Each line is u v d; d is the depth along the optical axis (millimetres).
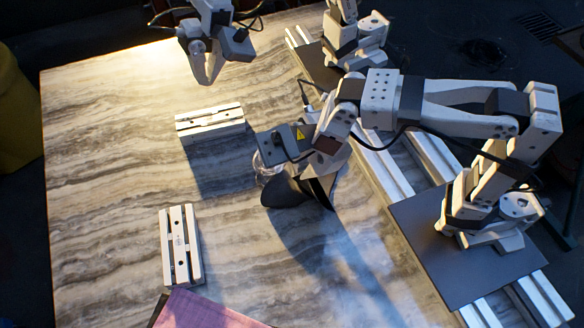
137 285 521
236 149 648
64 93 713
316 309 507
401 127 338
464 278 486
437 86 344
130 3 2107
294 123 433
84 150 642
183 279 498
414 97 335
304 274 533
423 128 331
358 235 565
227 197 597
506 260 499
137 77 738
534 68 1890
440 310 508
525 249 508
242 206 589
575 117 1151
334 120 359
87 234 560
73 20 2045
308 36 749
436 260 498
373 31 642
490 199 395
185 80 735
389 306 510
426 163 617
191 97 711
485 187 380
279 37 807
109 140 655
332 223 575
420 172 627
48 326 1206
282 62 766
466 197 424
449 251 505
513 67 1891
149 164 629
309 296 516
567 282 1305
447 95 344
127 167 625
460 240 506
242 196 599
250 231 567
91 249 548
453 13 2123
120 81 732
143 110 692
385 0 2179
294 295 517
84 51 1913
